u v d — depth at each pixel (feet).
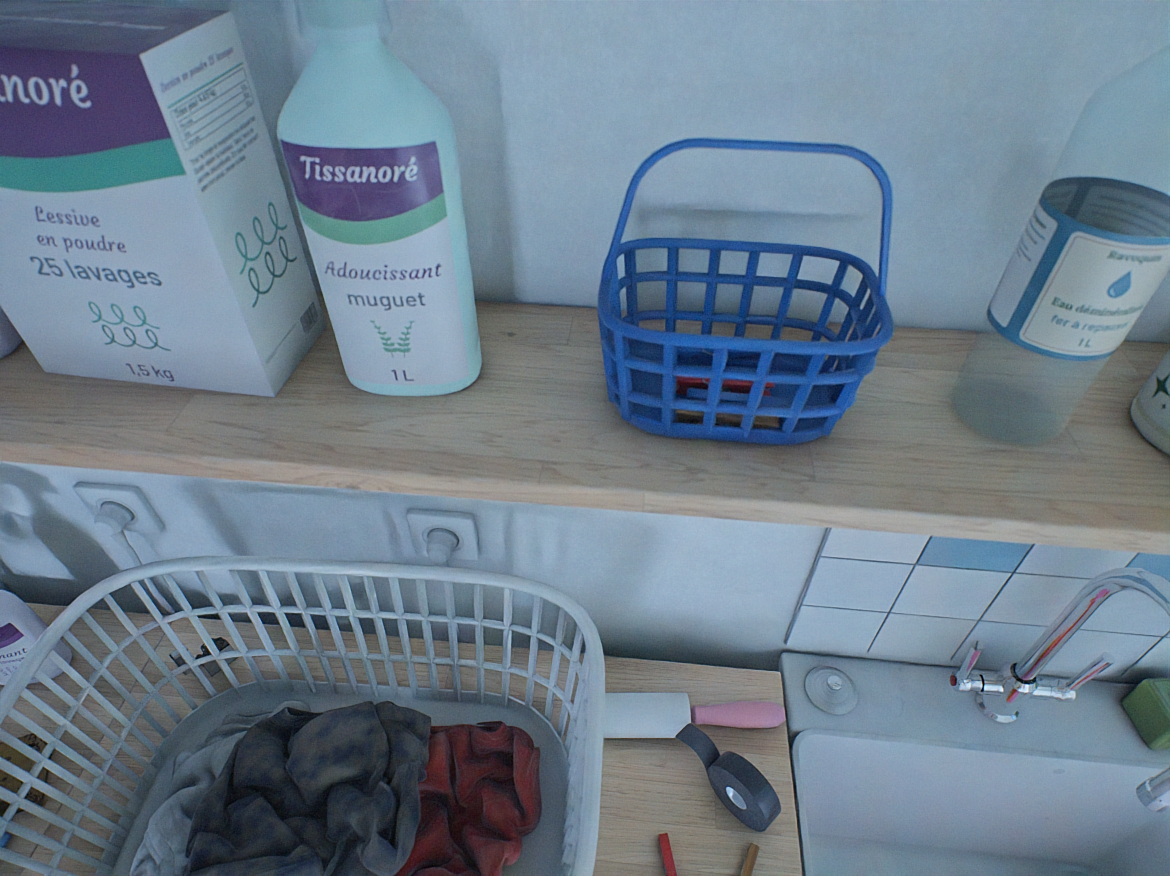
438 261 1.515
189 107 1.354
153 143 1.331
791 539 2.715
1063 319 1.424
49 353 1.767
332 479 1.612
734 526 2.695
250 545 3.091
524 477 1.572
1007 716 3.001
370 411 1.725
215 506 2.921
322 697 2.979
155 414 1.709
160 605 3.527
